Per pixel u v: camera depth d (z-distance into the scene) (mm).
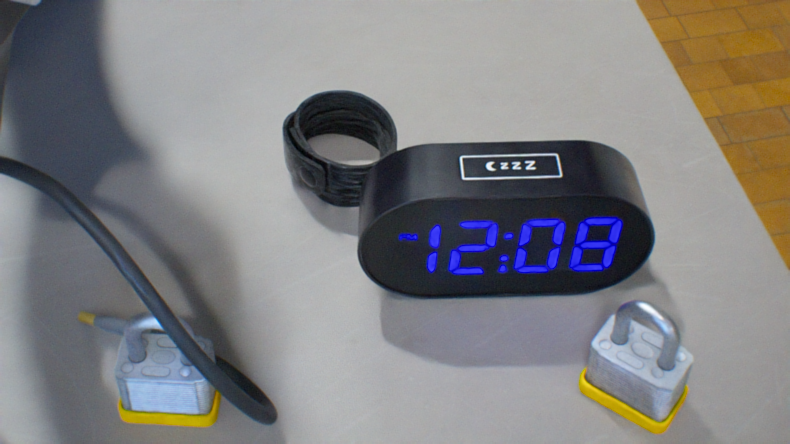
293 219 637
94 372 572
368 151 670
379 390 564
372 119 654
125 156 669
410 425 551
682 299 598
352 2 758
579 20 744
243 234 630
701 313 592
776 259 615
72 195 467
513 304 597
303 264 616
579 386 561
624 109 690
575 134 677
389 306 597
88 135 681
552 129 680
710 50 1873
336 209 641
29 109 696
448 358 576
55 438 548
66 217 639
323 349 580
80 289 606
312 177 624
